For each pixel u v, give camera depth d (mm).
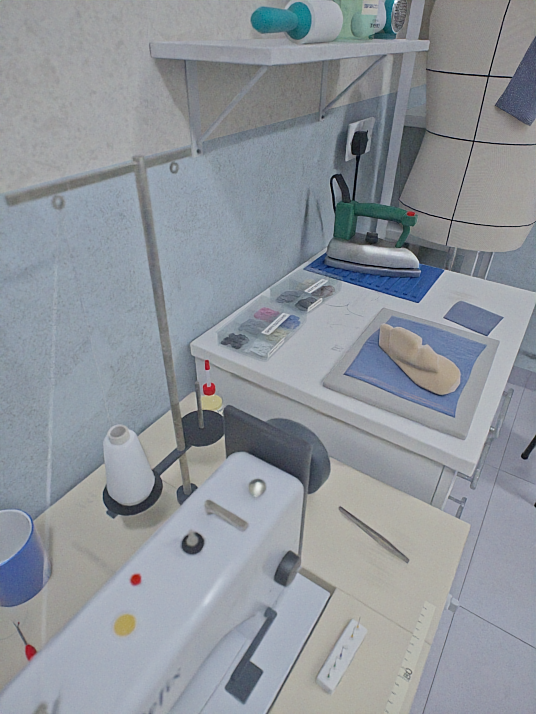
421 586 608
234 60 563
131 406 840
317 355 857
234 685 458
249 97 829
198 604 372
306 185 1113
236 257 964
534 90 940
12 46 483
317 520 686
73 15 525
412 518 692
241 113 825
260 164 925
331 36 678
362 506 708
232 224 914
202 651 391
